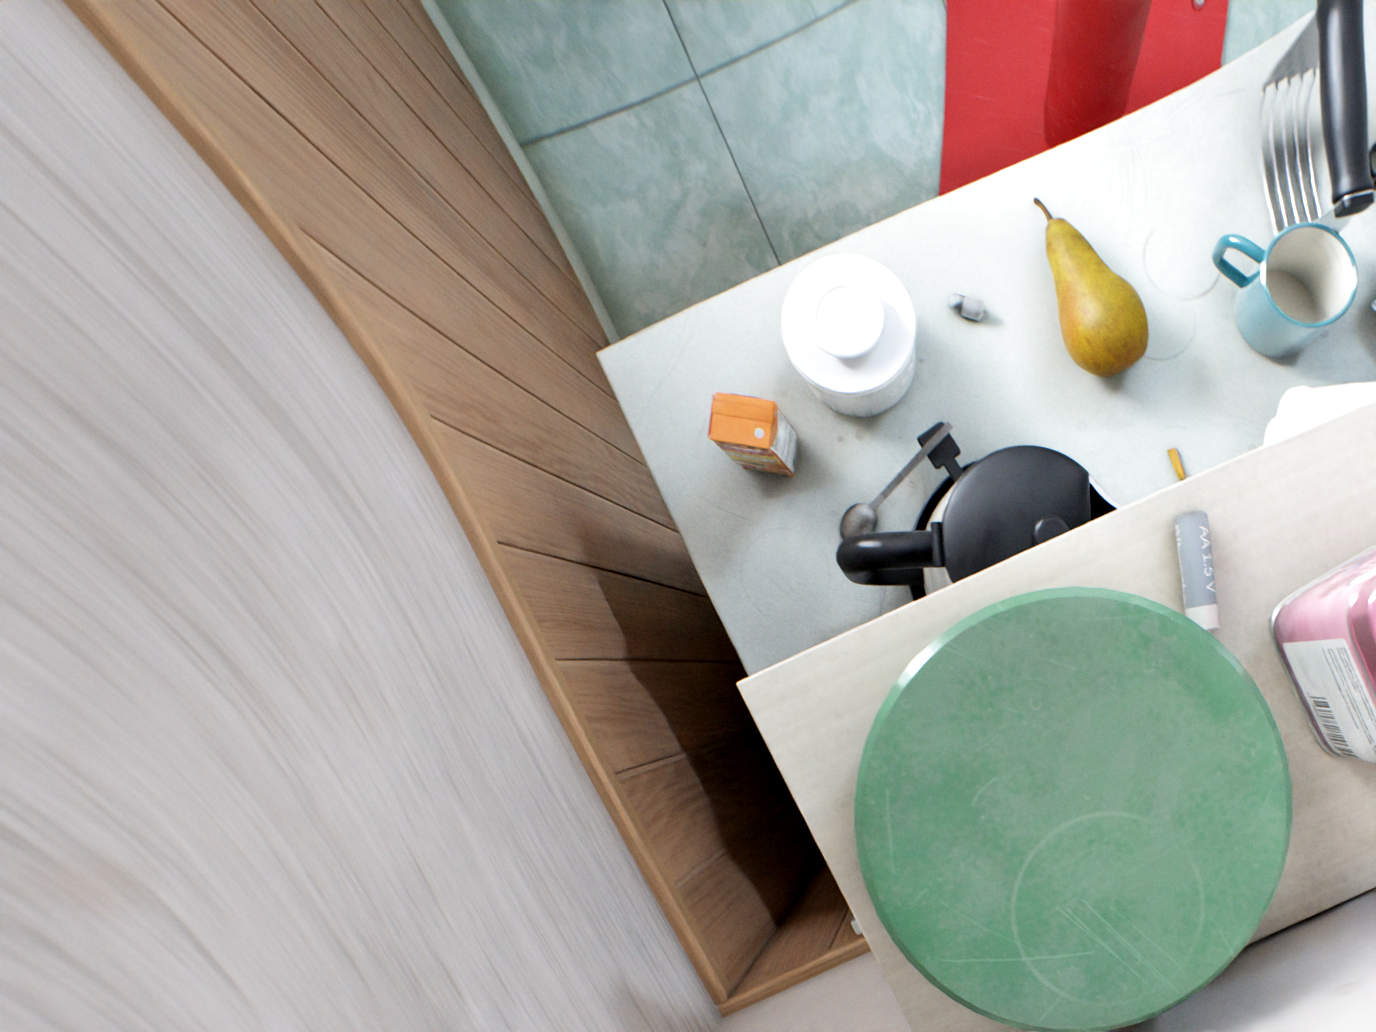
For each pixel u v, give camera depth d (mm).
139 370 493
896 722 352
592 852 719
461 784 575
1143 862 377
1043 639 352
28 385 441
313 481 554
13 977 311
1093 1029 391
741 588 841
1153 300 822
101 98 616
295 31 902
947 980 378
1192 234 812
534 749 693
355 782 474
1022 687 356
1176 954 388
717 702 1225
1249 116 794
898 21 1494
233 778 401
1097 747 364
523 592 760
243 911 377
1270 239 819
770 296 787
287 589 488
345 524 562
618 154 1492
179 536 447
